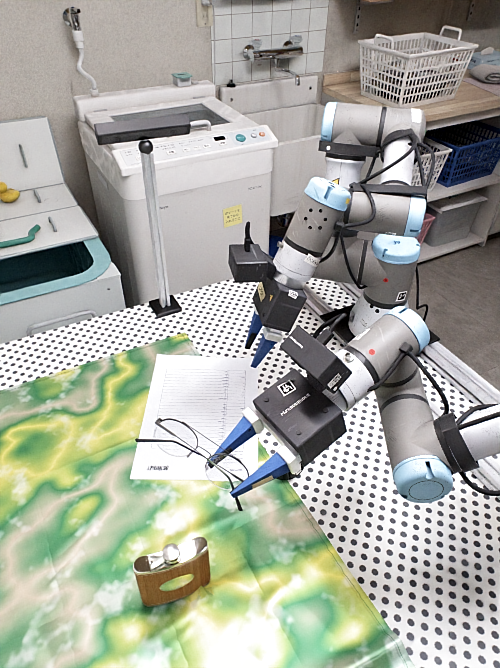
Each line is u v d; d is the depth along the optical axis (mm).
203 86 2067
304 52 2394
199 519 793
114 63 2035
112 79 2064
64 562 740
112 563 740
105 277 1645
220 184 1787
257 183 1859
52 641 663
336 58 2493
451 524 796
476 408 582
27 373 1032
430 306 2583
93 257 1727
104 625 678
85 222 1890
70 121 2077
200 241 1883
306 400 587
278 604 699
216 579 724
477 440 560
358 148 906
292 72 2189
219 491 832
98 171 1889
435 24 2659
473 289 2703
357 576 732
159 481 844
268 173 1860
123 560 744
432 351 1056
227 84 2283
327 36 2406
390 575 734
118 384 1011
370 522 796
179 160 1659
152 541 766
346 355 601
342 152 913
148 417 947
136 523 787
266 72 2359
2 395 985
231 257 755
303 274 751
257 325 853
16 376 1025
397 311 630
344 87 2518
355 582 725
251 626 679
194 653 654
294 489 838
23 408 961
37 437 910
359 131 896
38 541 764
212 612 691
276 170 2156
